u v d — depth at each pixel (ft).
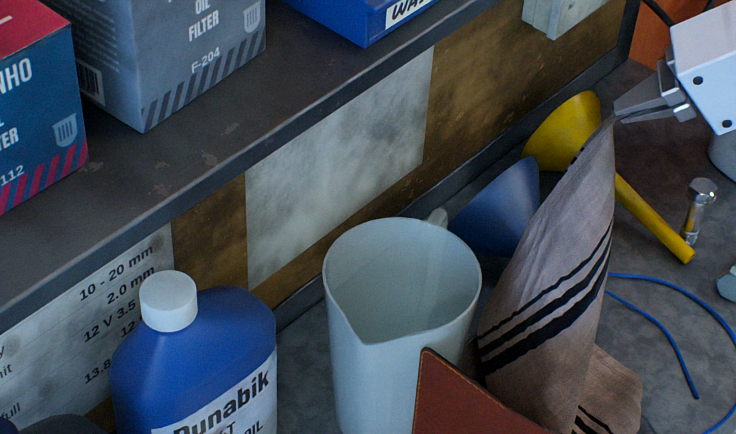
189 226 2.858
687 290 3.601
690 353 3.433
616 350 3.428
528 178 3.466
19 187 1.742
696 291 3.600
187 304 2.480
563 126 3.727
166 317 2.475
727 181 3.945
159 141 1.871
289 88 1.975
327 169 3.201
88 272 1.723
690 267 3.668
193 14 1.842
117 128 1.888
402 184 3.563
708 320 3.522
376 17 2.036
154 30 1.785
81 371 2.814
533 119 4.024
